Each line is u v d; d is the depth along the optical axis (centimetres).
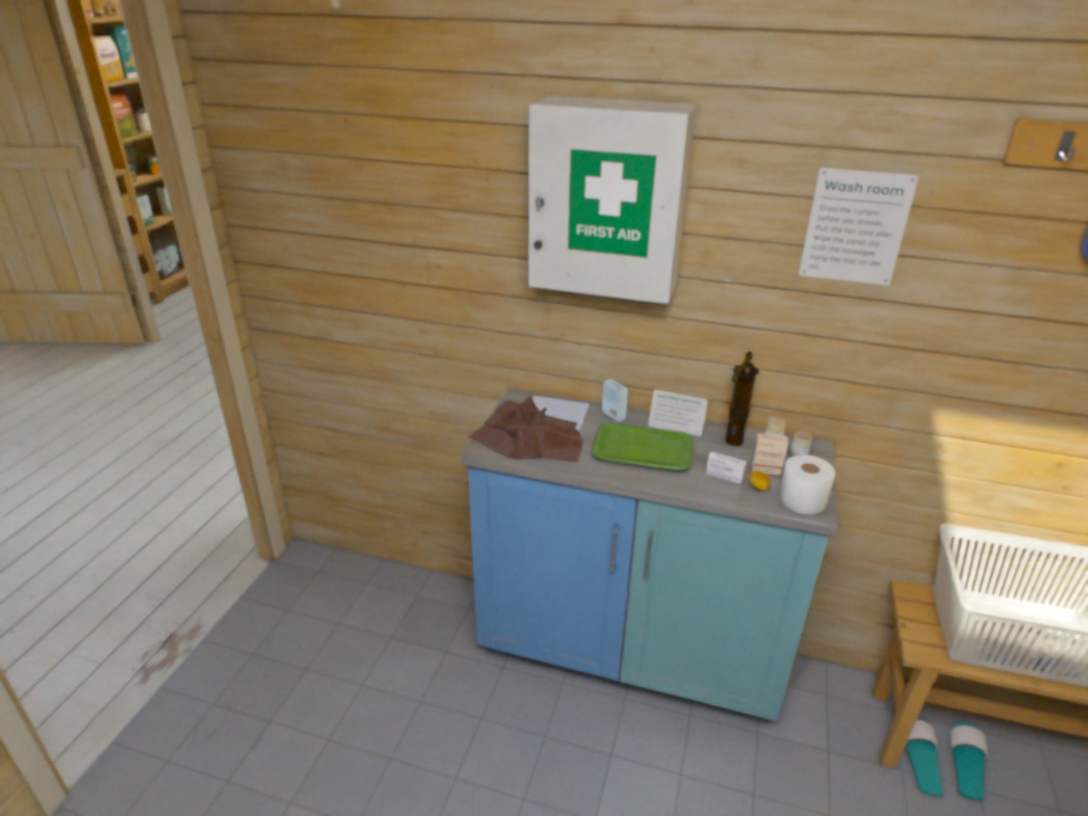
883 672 223.6
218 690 230.3
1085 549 191.2
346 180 206.5
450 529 263.2
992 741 217.3
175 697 227.9
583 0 166.3
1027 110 152.1
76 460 334.8
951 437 192.3
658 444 198.9
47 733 217.3
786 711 225.7
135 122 469.1
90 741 215.2
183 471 328.4
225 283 228.4
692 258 188.5
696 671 210.9
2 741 178.2
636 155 165.9
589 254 181.0
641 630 208.8
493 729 219.6
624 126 163.6
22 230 398.2
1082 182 155.4
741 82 165.2
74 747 213.5
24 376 400.8
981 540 197.4
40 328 428.8
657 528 188.9
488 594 220.1
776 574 185.3
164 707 224.8
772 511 175.8
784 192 174.1
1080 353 172.3
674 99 171.0
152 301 488.9
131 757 210.6
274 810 198.0
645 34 166.1
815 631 237.3
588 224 177.2
